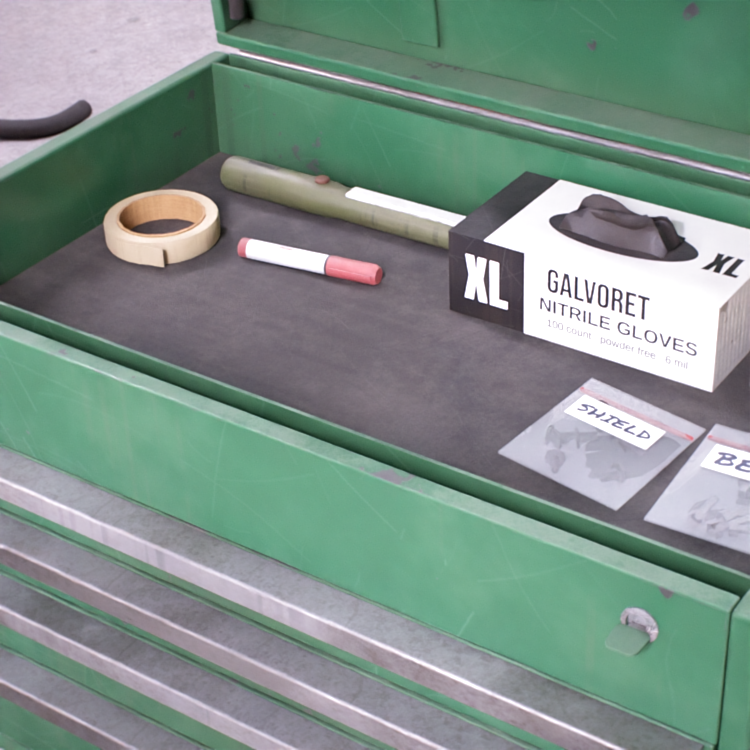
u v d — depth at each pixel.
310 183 1.599
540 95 1.548
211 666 1.326
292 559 1.205
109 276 1.532
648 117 1.501
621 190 1.480
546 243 1.399
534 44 1.540
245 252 1.541
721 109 1.466
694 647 1.024
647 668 1.055
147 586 1.311
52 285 1.522
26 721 1.535
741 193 1.444
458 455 1.289
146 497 1.269
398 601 1.160
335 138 1.639
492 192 1.562
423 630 1.154
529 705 1.092
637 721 1.077
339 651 1.224
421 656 1.133
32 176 1.523
